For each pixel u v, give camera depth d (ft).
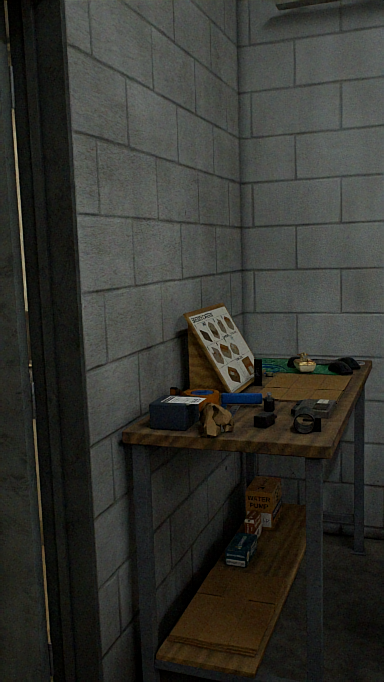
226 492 9.540
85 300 5.501
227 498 9.631
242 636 6.497
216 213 8.857
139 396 6.602
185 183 7.708
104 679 5.961
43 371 5.590
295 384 7.752
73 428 5.569
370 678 6.839
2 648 5.978
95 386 5.696
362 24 9.059
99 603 5.849
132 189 6.336
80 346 5.436
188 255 7.850
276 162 9.739
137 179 6.440
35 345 5.579
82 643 5.866
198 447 5.805
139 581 6.298
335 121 9.368
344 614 8.043
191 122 7.864
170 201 7.272
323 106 9.394
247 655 6.281
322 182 9.552
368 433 9.854
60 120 5.192
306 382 7.846
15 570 5.803
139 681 6.710
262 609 6.972
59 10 5.060
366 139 9.259
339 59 9.230
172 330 7.400
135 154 6.386
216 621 6.775
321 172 9.536
